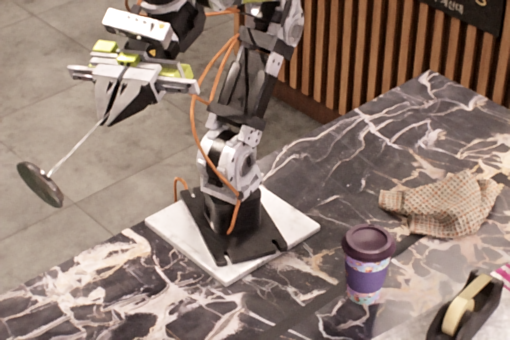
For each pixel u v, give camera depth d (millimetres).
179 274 1689
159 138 3542
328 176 1914
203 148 1660
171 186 3318
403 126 2054
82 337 1566
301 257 1726
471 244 1754
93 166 3405
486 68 2909
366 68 3331
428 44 3078
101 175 3364
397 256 1729
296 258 1724
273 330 1584
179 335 1574
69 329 1580
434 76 2216
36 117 3647
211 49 4053
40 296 1640
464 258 1724
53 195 1252
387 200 1848
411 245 1752
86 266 1702
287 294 1652
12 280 2939
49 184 1235
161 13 1362
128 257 1723
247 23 1658
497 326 1583
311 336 1574
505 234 1776
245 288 1663
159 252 1734
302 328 1588
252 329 1586
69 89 3803
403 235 1775
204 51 4039
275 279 1681
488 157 1968
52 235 3109
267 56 1646
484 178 1859
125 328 1584
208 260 1698
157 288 1661
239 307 1626
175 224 1774
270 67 1647
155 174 3371
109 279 1677
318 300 1640
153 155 3459
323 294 1652
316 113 3620
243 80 1659
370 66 3280
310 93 3589
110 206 3230
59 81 3851
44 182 1237
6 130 3578
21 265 2994
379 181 1903
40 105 3712
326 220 1808
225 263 1682
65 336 1567
